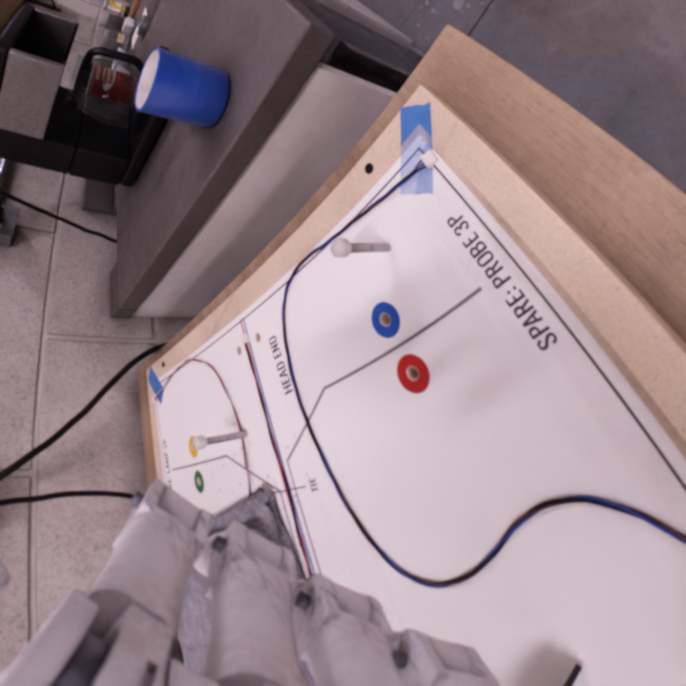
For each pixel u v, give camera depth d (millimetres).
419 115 216
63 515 268
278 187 447
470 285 149
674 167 460
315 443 174
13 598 164
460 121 190
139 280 494
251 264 340
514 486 84
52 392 403
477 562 72
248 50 417
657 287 87
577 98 688
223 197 426
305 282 249
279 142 403
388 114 260
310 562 127
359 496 134
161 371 381
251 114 367
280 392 221
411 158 211
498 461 95
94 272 615
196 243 476
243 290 309
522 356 112
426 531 97
